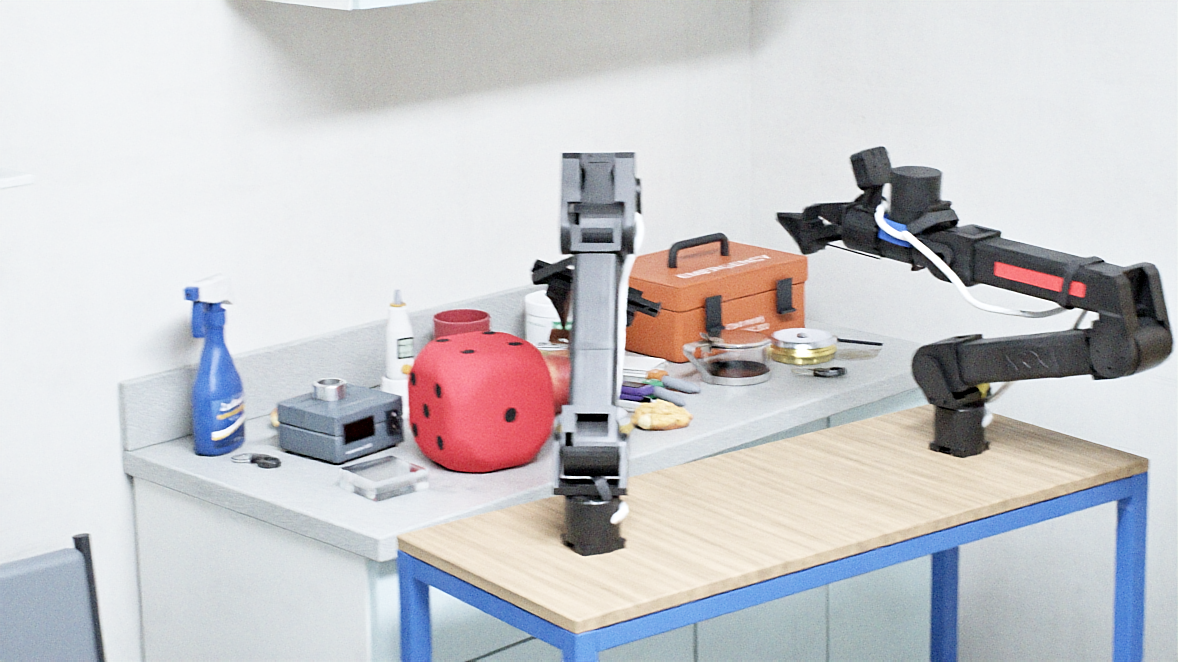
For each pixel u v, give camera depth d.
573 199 2.761
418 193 3.428
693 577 2.569
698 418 3.225
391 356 3.247
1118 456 2.954
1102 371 2.771
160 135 3.109
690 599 2.543
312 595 2.915
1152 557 3.498
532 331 3.490
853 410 3.402
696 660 3.251
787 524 2.730
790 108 3.832
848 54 3.730
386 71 3.353
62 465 3.084
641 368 3.425
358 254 3.369
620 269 2.769
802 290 3.638
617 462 2.639
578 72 3.612
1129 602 2.971
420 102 3.405
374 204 3.375
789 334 3.521
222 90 3.166
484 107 3.491
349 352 3.361
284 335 3.300
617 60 3.666
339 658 2.899
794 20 3.795
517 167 3.555
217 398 3.083
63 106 3.004
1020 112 3.523
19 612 2.916
